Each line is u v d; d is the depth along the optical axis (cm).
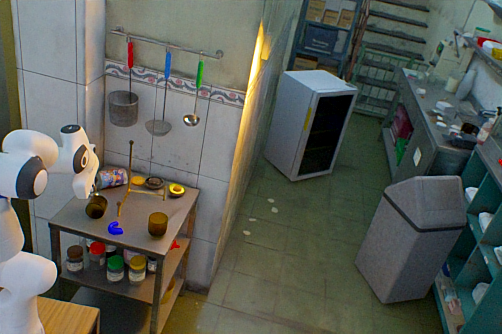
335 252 305.2
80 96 183.8
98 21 177.4
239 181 268.6
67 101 186.2
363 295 273.8
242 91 187.0
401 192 251.3
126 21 181.9
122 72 193.1
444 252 258.0
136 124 204.9
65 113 189.3
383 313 264.1
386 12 629.2
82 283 186.7
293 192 362.7
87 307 158.7
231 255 282.7
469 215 261.8
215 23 175.1
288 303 256.5
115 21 182.8
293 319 246.8
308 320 248.2
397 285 261.8
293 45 551.8
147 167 215.5
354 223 340.3
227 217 249.6
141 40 178.3
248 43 176.4
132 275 188.2
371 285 278.3
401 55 579.7
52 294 231.1
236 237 299.1
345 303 265.0
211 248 232.5
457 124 328.0
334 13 533.8
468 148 287.8
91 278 189.9
